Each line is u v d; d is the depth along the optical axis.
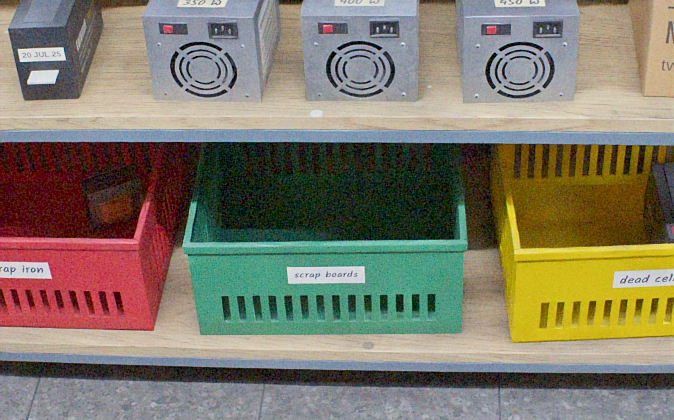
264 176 1.814
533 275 1.495
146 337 1.602
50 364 1.711
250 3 1.325
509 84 1.337
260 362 1.593
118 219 1.752
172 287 1.671
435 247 1.490
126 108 1.375
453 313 1.563
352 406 1.633
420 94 1.370
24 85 1.384
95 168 1.875
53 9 1.359
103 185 1.732
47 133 1.385
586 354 1.548
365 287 1.540
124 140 1.384
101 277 1.557
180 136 1.376
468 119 1.337
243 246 1.499
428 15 1.494
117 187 1.734
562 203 1.761
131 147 1.895
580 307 1.529
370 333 1.589
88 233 1.756
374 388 1.655
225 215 1.773
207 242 1.644
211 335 1.601
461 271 1.518
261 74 1.365
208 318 1.582
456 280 1.528
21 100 1.398
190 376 1.685
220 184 1.766
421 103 1.357
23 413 1.644
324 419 1.618
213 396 1.656
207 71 1.353
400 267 1.517
